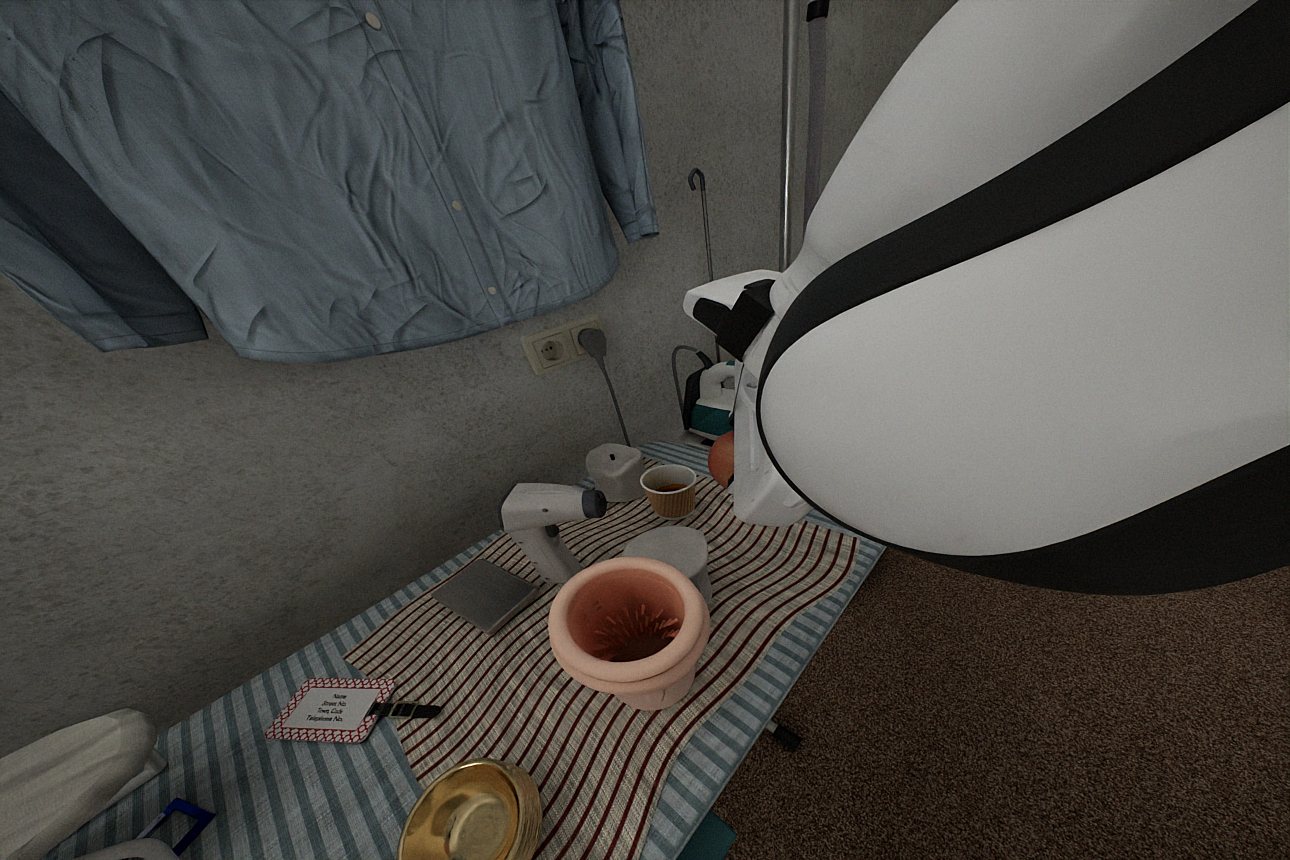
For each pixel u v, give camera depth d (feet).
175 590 1.425
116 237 1.008
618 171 1.761
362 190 1.116
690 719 0.967
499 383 1.997
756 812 2.647
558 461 2.455
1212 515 0.174
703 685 1.031
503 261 1.483
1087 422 0.179
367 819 0.888
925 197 0.417
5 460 1.082
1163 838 2.308
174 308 1.112
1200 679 2.940
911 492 0.246
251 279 1.002
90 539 1.241
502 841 0.771
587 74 1.526
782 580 1.274
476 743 0.988
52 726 1.334
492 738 0.993
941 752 2.783
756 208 2.885
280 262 1.037
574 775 0.903
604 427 2.624
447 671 1.164
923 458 0.232
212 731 1.110
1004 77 0.338
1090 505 0.194
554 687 1.074
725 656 1.088
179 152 0.869
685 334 2.848
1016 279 0.187
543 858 0.792
